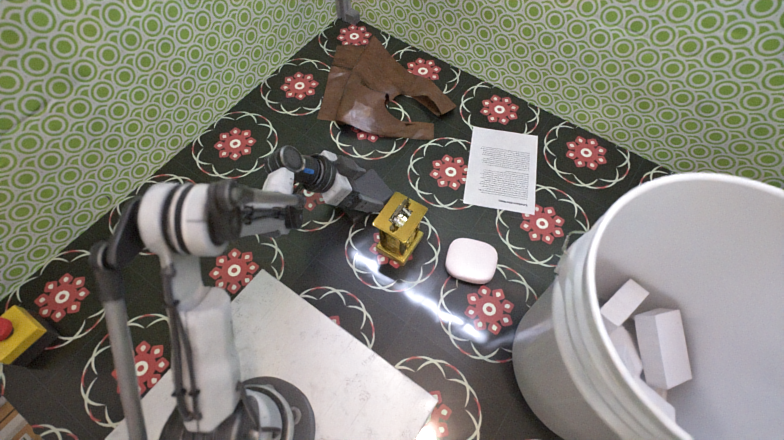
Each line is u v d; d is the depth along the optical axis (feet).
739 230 1.656
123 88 2.446
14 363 2.274
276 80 3.363
